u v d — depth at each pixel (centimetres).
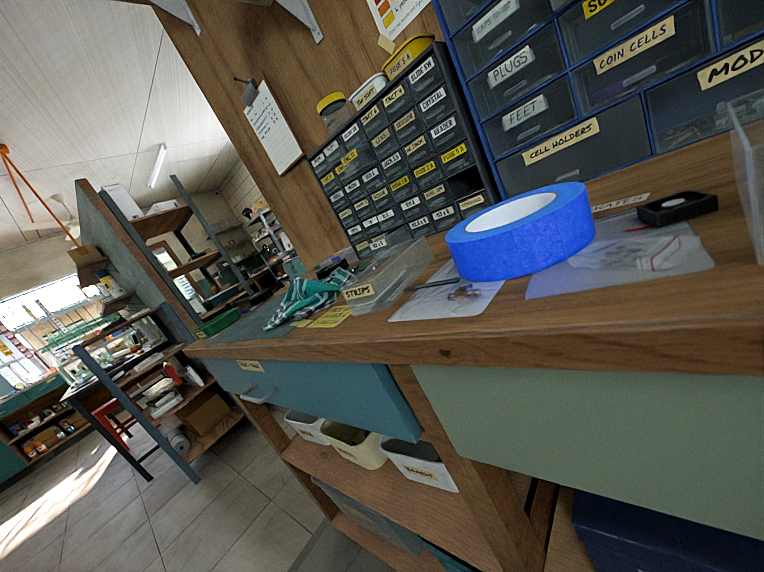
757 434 13.4
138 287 196.9
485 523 36.6
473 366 20.2
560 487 47.0
